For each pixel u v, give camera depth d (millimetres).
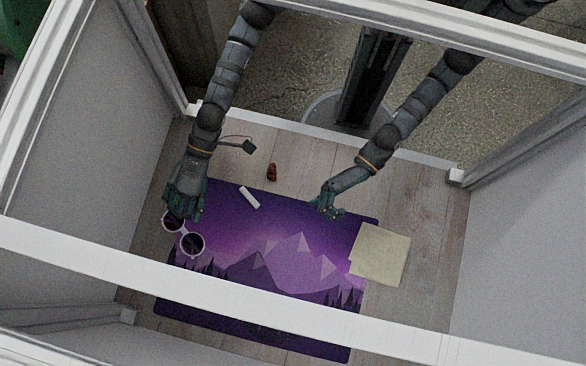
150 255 1095
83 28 587
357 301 1070
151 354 771
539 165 815
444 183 1152
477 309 930
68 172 719
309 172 1155
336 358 1035
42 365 457
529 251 777
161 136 1137
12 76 1222
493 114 2042
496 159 938
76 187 759
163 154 1163
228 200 1130
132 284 457
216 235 1107
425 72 2092
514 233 853
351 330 449
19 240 467
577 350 576
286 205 1129
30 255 463
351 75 1399
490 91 2073
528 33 562
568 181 704
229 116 1192
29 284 672
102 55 732
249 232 1110
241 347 1042
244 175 1151
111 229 957
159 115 1084
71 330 766
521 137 840
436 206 1136
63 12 568
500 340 795
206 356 903
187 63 1840
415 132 2011
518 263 806
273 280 1081
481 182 1070
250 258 1094
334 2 571
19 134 516
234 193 1135
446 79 932
